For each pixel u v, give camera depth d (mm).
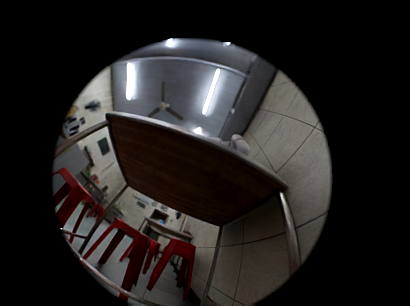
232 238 529
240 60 1045
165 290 519
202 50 1071
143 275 659
